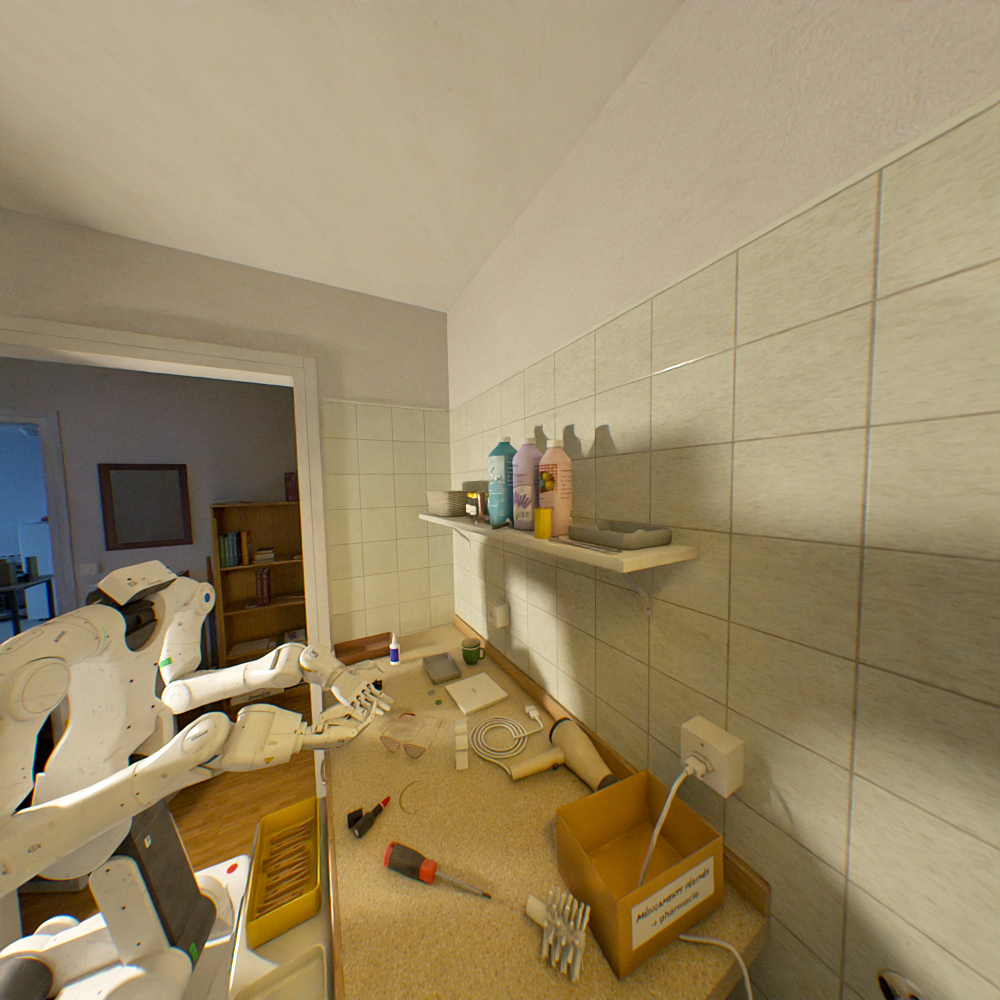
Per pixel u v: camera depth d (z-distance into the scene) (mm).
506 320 1133
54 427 2095
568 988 455
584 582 861
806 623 473
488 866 603
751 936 503
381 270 1278
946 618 367
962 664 359
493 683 1140
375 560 1494
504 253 1124
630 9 587
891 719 406
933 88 359
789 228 469
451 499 1263
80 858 703
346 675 971
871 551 414
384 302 1464
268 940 544
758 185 498
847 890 448
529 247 1001
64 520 2133
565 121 767
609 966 475
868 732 424
